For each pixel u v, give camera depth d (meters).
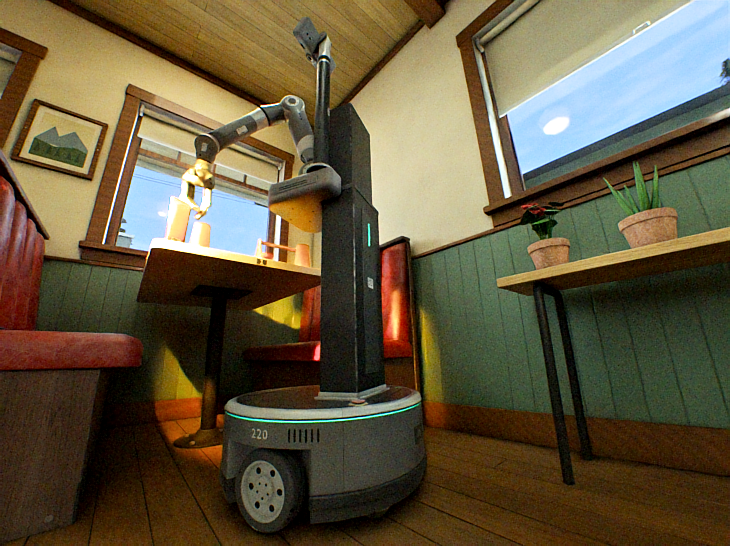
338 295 0.845
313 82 2.490
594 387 0.972
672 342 0.841
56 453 0.619
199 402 1.806
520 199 1.244
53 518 0.592
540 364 1.118
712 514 0.561
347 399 0.747
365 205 0.997
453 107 1.670
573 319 1.057
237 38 2.084
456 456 1.011
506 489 0.745
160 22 1.935
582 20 1.242
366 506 0.597
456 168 1.589
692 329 0.812
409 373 1.477
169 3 1.827
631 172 0.975
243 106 2.523
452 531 0.578
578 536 0.533
